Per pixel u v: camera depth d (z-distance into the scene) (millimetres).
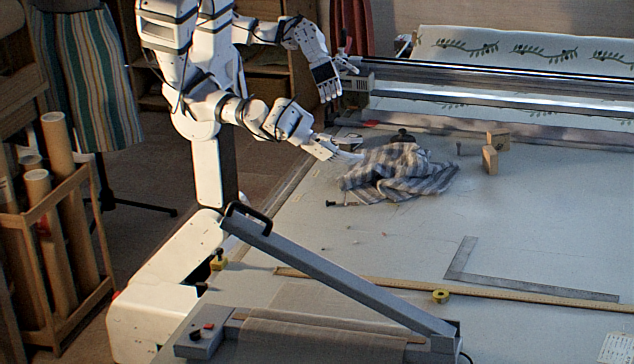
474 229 2789
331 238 2742
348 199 2935
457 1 5323
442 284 2536
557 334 2367
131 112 4160
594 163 3150
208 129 3054
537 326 2394
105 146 4152
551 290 2524
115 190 4754
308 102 5501
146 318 3306
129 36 5349
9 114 3607
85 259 3798
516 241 2735
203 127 3055
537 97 3599
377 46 5543
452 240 2737
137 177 4871
